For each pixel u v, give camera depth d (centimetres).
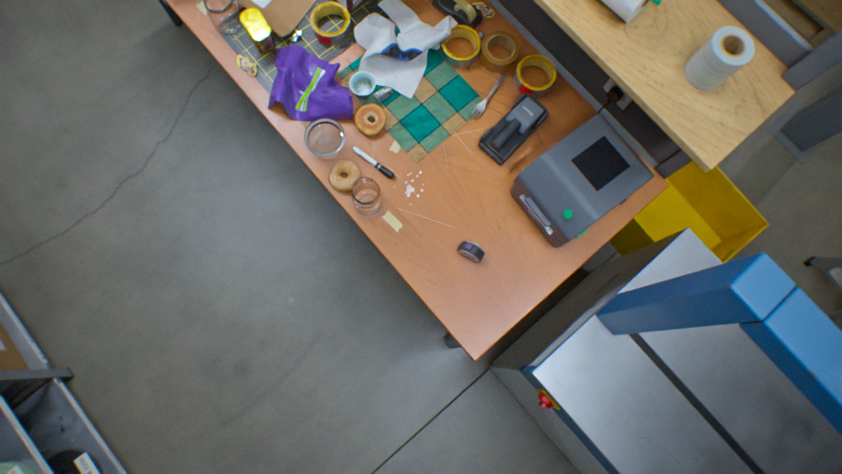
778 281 89.7
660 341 150.6
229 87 256.6
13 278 236.1
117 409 225.7
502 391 230.2
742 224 226.9
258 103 160.9
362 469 222.8
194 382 228.6
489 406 228.9
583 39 107.1
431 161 158.1
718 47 96.3
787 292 89.4
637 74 105.8
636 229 217.9
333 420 226.5
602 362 149.2
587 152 139.9
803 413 147.3
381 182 156.5
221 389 228.2
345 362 231.5
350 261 240.5
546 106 162.4
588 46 107.0
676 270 154.9
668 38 107.6
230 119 253.3
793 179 252.5
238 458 222.7
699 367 149.4
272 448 223.8
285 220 243.8
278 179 247.7
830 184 252.3
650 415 146.5
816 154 255.3
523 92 161.9
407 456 224.1
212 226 242.6
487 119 161.2
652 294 122.4
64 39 260.3
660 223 246.2
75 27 261.7
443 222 154.5
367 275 239.4
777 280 89.7
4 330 217.4
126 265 238.2
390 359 232.1
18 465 169.9
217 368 230.0
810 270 243.6
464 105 161.8
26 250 238.7
